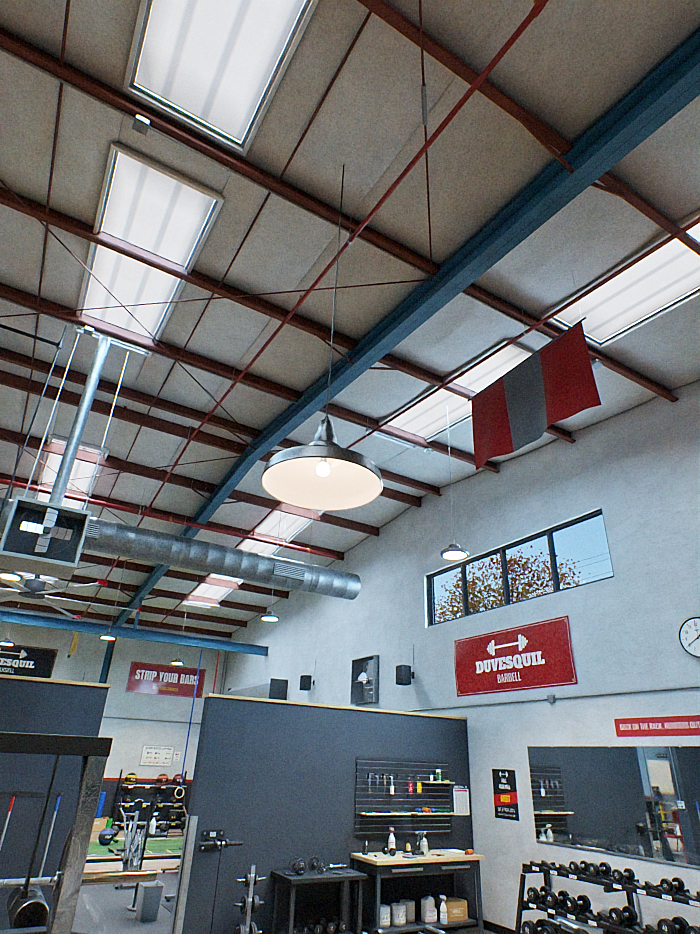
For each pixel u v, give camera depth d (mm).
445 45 3767
